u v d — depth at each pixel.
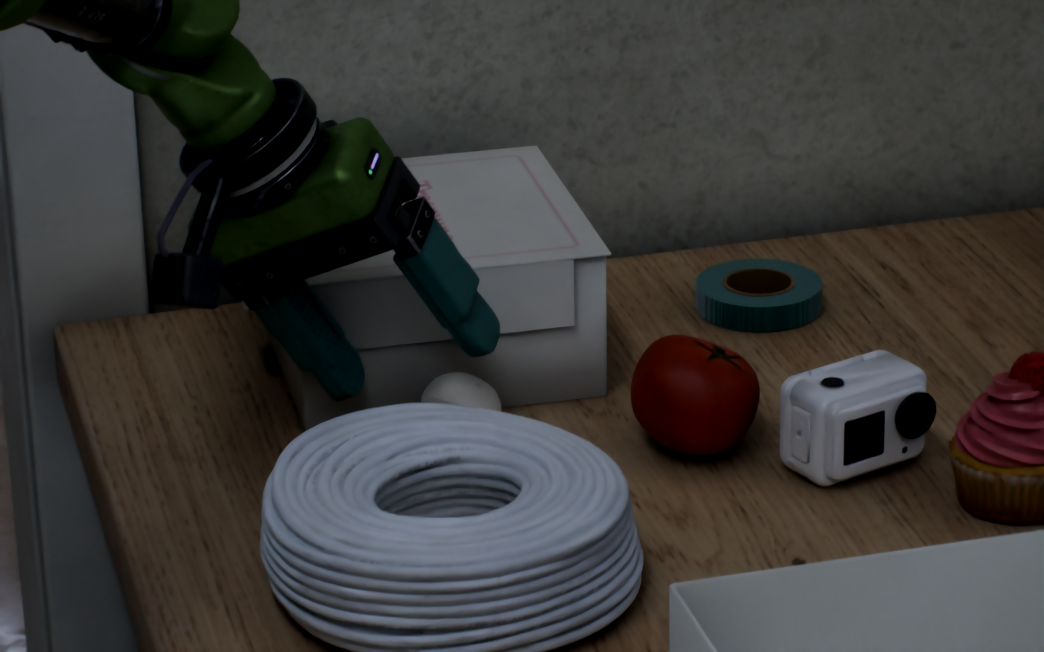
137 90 1.401
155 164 1.700
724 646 1.218
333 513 1.357
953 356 1.639
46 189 1.674
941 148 1.823
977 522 1.461
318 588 1.339
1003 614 1.247
